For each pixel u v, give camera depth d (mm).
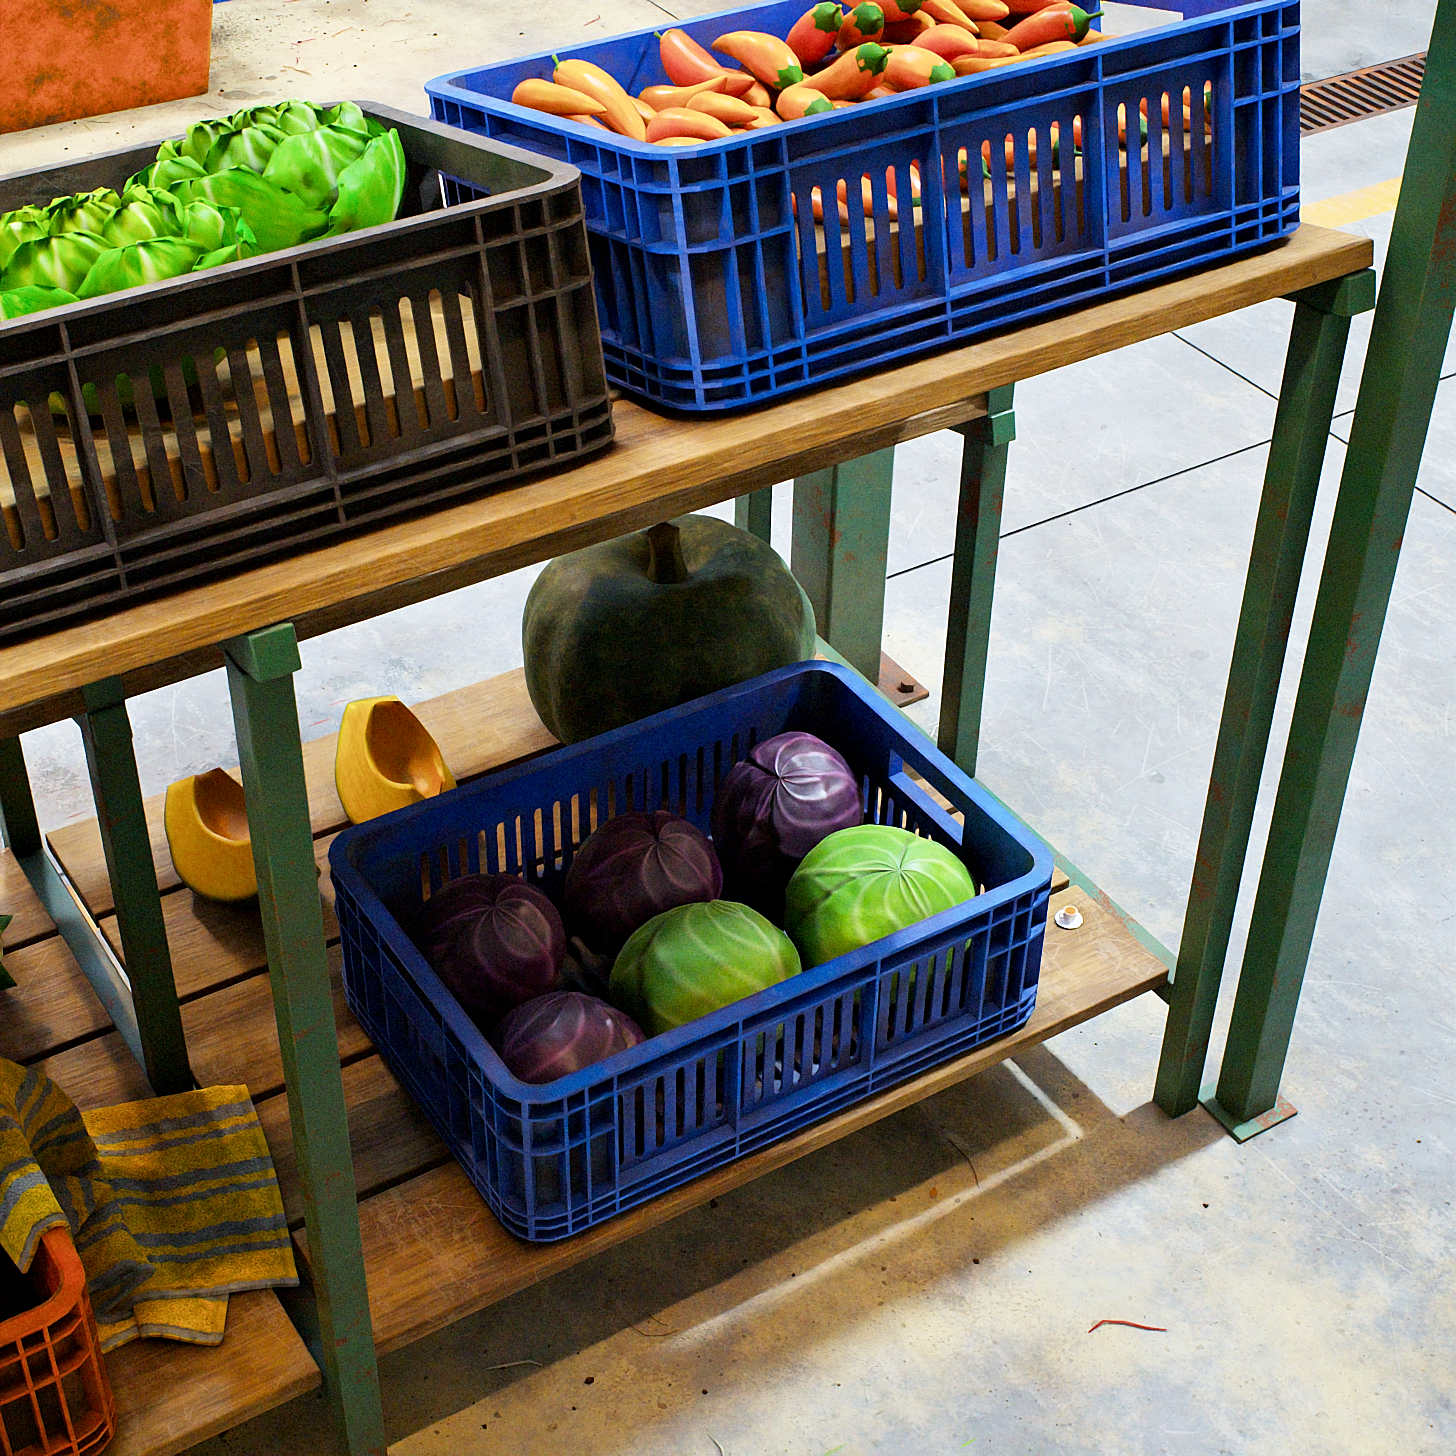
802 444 1471
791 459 2002
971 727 2323
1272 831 2020
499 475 1402
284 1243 1870
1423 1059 2272
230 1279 1832
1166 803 2569
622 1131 1855
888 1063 1977
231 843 2128
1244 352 3350
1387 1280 2064
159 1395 1757
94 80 3895
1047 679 2742
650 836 2050
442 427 1386
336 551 1358
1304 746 1947
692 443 1452
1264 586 1847
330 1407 1950
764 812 2101
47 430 1265
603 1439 1928
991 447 2122
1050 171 1555
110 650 1279
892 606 2854
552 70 1709
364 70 4097
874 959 1888
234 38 4201
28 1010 2069
